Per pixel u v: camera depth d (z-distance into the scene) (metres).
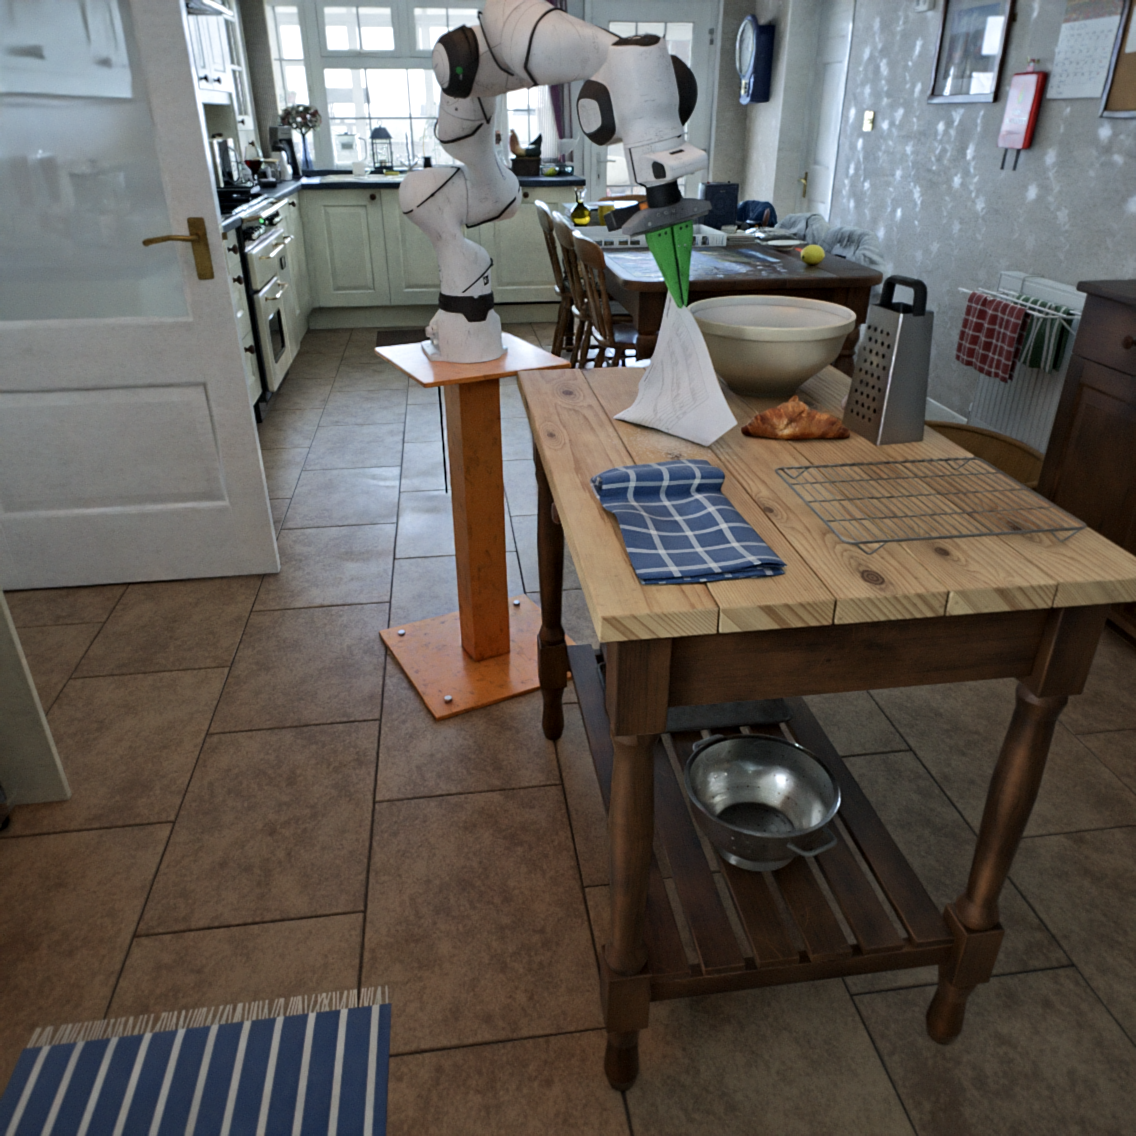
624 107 1.201
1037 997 1.438
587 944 1.531
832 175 4.877
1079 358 2.431
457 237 1.825
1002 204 3.437
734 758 1.488
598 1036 1.378
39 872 1.678
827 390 1.583
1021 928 1.560
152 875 1.671
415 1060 1.344
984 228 3.561
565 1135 1.245
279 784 1.898
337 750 1.999
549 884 1.651
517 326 5.989
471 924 1.569
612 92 1.215
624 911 1.124
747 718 1.713
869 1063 1.339
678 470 1.119
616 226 1.315
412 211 1.789
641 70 1.168
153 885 1.650
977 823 1.791
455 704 2.134
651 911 1.301
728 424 1.253
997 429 3.398
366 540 2.984
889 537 1.033
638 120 1.201
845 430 1.334
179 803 1.847
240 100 5.239
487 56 1.479
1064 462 2.529
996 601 0.933
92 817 1.809
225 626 2.484
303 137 5.866
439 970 1.485
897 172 4.201
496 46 1.428
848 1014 1.412
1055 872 1.675
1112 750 1.996
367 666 2.303
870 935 1.262
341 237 5.622
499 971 1.483
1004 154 3.356
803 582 0.934
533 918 1.581
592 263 3.437
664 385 1.387
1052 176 3.148
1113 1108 1.277
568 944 1.531
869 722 2.089
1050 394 3.085
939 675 1.033
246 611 2.559
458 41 1.467
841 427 1.332
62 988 1.455
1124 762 1.959
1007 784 1.127
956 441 3.355
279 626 2.483
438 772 1.932
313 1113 1.266
